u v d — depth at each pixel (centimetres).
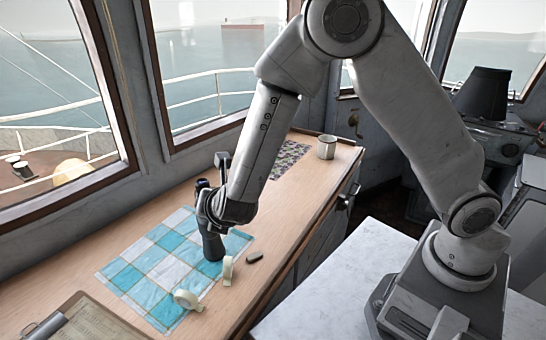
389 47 20.7
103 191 72.8
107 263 65.0
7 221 55.3
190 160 98.2
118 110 68.1
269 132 25.3
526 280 112.2
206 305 57.0
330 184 98.2
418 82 22.3
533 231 103.8
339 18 18.7
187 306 55.2
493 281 37.4
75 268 62.8
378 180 234.9
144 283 60.6
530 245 106.0
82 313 52.2
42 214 60.5
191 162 98.9
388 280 58.0
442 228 38.7
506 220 118.0
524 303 55.7
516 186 113.8
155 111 77.7
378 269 66.1
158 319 53.1
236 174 28.6
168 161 89.1
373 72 22.0
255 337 51.4
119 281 60.5
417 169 28.4
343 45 20.1
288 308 57.3
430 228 48.3
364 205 230.6
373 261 68.4
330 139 115.4
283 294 73.3
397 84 22.5
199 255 69.2
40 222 60.5
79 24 57.3
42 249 63.7
